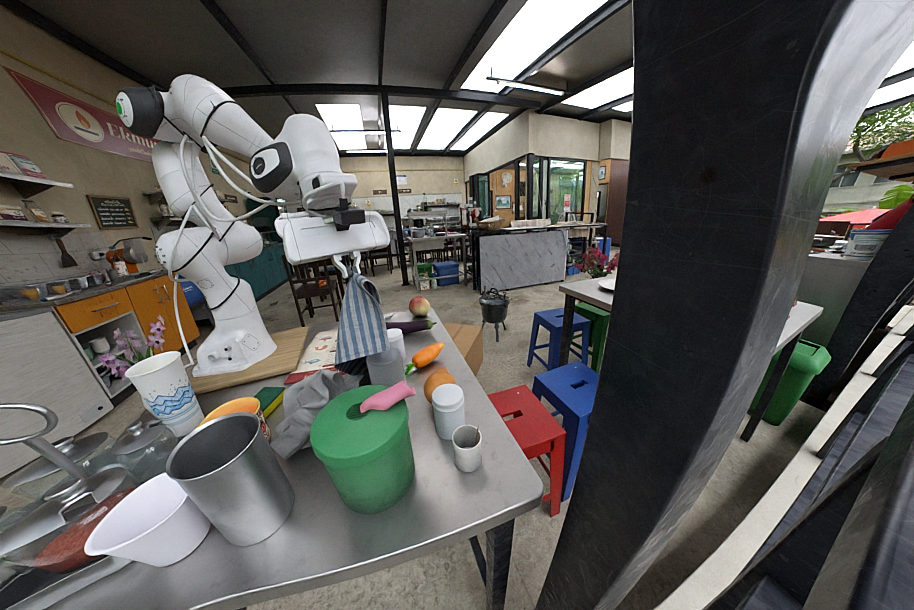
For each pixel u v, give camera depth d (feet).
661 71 0.440
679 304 0.507
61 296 3.791
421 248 11.767
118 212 6.381
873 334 5.288
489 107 14.239
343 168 22.994
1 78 4.444
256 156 1.277
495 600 1.532
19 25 4.812
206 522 0.803
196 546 0.739
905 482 0.325
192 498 0.663
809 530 0.566
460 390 1.313
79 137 5.339
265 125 13.979
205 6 4.727
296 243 1.262
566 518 1.042
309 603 1.939
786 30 0.262
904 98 10.026
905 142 2.838
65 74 5.228
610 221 24.256
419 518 0.915
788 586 0.616
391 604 1.980
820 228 9.073
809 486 1.383
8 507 2.677
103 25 5.094
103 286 4.836
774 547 0.641
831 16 0.237
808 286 3.862
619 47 8.146
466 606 1.959
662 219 0.516
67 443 0.805
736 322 0.402
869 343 4.930
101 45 5.601
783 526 1.211
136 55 6.061
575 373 3.225
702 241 0.444
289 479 1.071
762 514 1.787
